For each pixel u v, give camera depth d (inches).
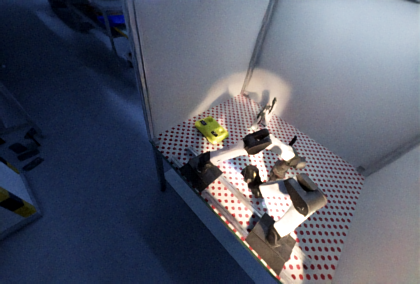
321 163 50.13
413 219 26.06
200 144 46.84
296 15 44.30
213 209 35.88
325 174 47.60
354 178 48.51
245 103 63.71
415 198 28.65
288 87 54.44
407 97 37.36
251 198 38.95
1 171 48.86
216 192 38.43
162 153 42.75
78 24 139.75
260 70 58.39
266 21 48.51
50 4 168.13
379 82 39.33
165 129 47.48
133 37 25.80
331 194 43.53
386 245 26.78
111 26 113.33
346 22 38.52
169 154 42.92
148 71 32.79
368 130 45.05
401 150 41.06
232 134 51.61
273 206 38.61
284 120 60.94
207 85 48.92
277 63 53.34
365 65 39.64
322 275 31.37
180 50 35.08
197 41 36.78
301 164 36.60
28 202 51.86
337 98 46.55
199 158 41.96
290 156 33.48
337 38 40.84
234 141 49.83
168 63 34.93
